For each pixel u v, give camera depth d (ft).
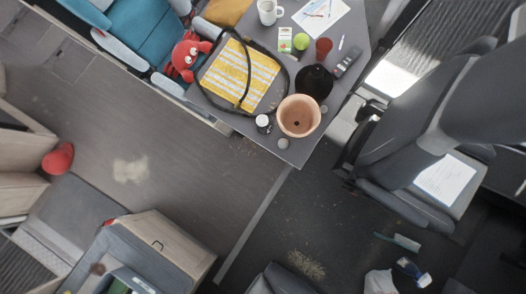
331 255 5.089
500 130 1.447
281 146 2.944
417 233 5.030
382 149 2.579
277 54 3.262
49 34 6.462
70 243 5.559
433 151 2.024
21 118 5.661
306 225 5.220
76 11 2.294
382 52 3.505
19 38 6.507
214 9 4.045
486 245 4.830
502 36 5.574
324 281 5.022
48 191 5.794
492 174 4.531
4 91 6.235
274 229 5.257
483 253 4.806
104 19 2.503
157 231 4.686
